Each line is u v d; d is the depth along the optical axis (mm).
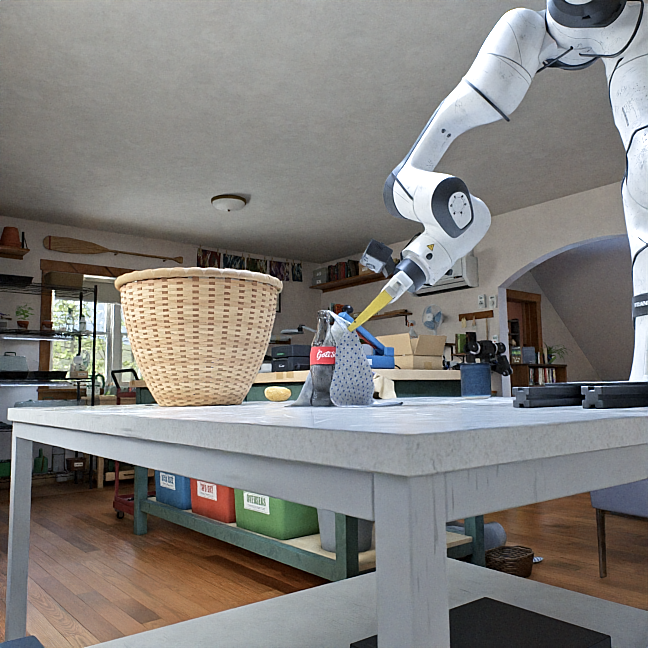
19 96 3330
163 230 6121
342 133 3872
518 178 4753
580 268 6495
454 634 1190
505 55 1063
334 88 3293
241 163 4355
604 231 4934
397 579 416
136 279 1269
